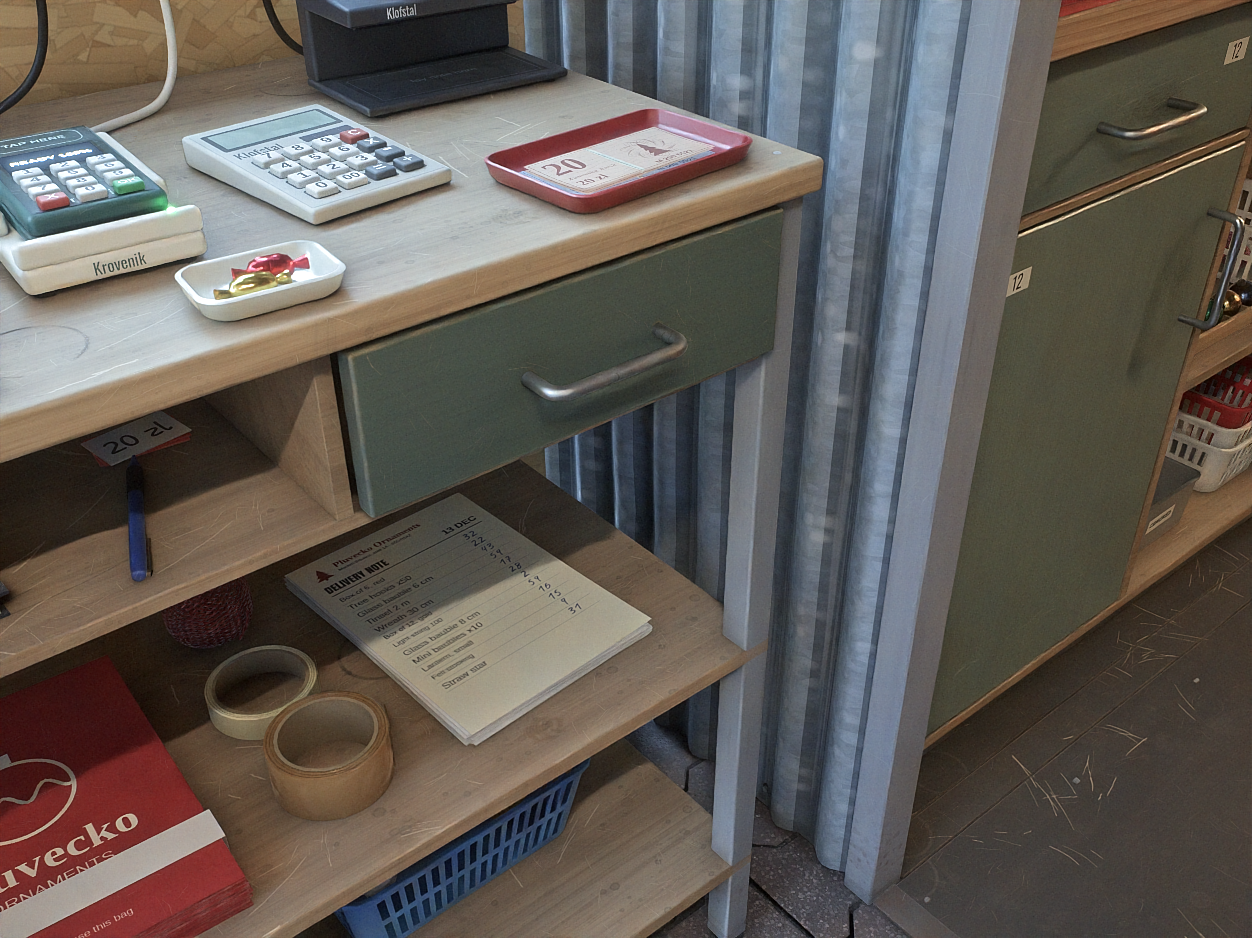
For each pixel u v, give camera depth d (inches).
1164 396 59.92
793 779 57.26
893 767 51.22
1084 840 58.92
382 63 40.98
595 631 44.74
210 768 40.00
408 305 27.91
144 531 29.47
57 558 28.97
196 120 37.92
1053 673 68.62
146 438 33.15
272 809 38.56
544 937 48.36
